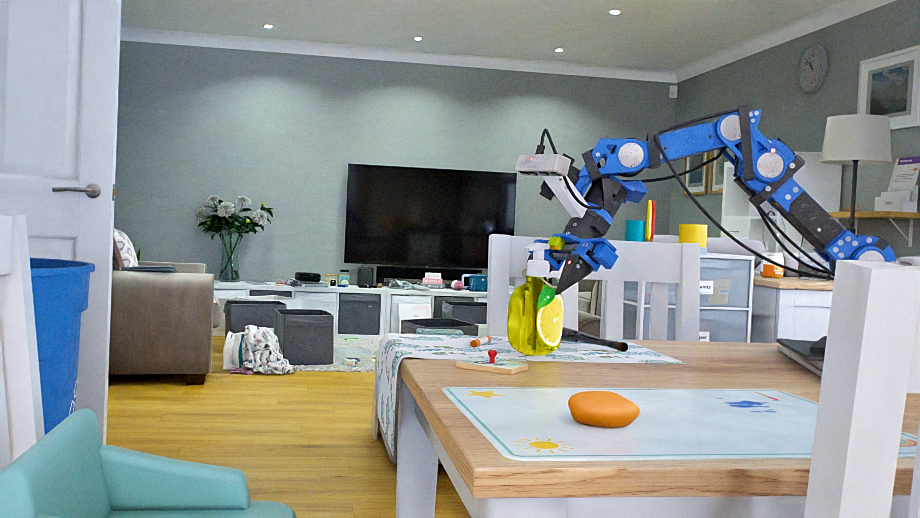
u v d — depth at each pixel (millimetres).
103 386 3087
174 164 7120
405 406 1361
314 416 4167
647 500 740
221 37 7096
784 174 1264
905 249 4723
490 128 7541
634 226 3105
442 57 7423
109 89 3055
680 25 6054
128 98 7043
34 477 877
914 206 4593
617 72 7691
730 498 752
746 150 1259
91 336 3076
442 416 833
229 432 3782
